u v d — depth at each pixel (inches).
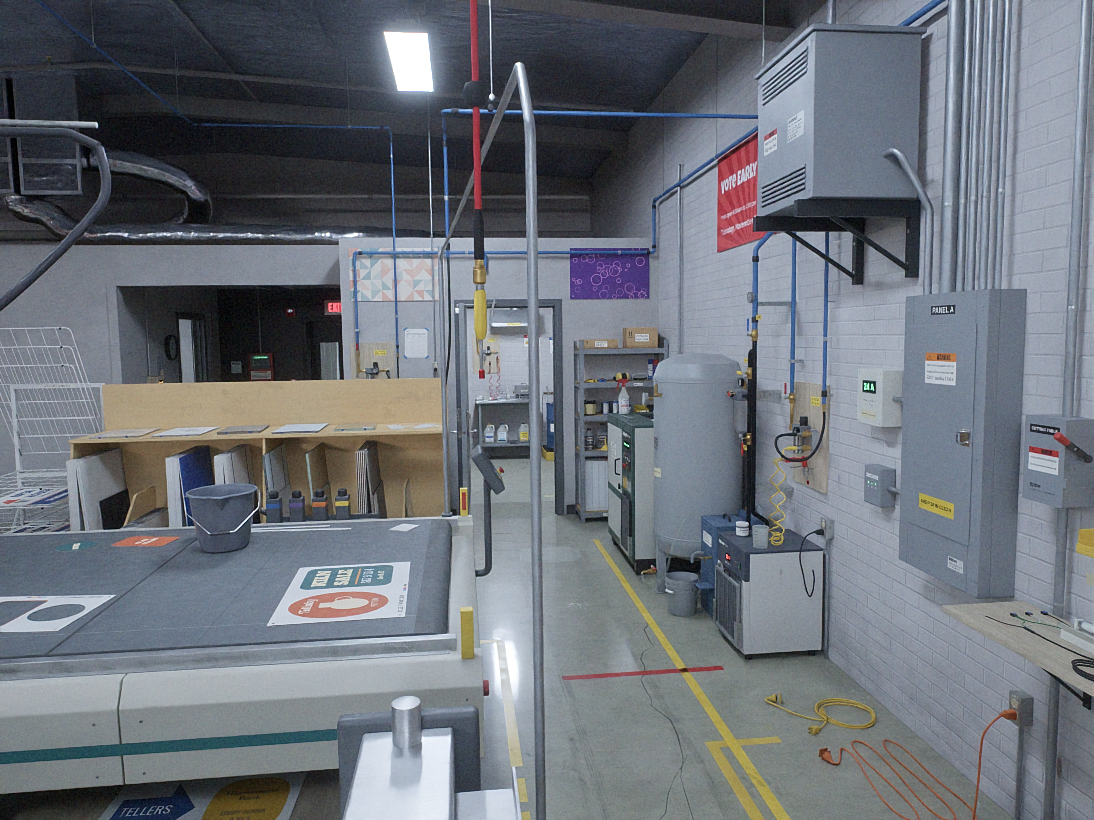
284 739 89.98
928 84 127.16
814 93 124.12
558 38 244.40
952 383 113.58
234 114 327.42
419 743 45.04
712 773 123.95
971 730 120.24
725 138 223.17
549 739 135.12
